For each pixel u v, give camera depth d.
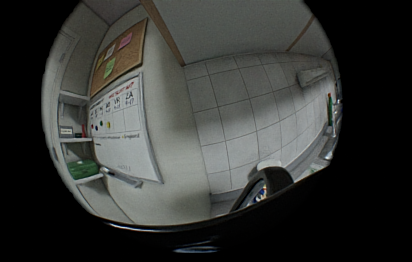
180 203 0.231
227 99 0.256
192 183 0.243
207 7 0.108
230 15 0.125
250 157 0.216
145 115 0.304
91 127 0.366
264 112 0.229
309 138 0.151
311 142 0.138
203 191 0.230
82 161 0.222
